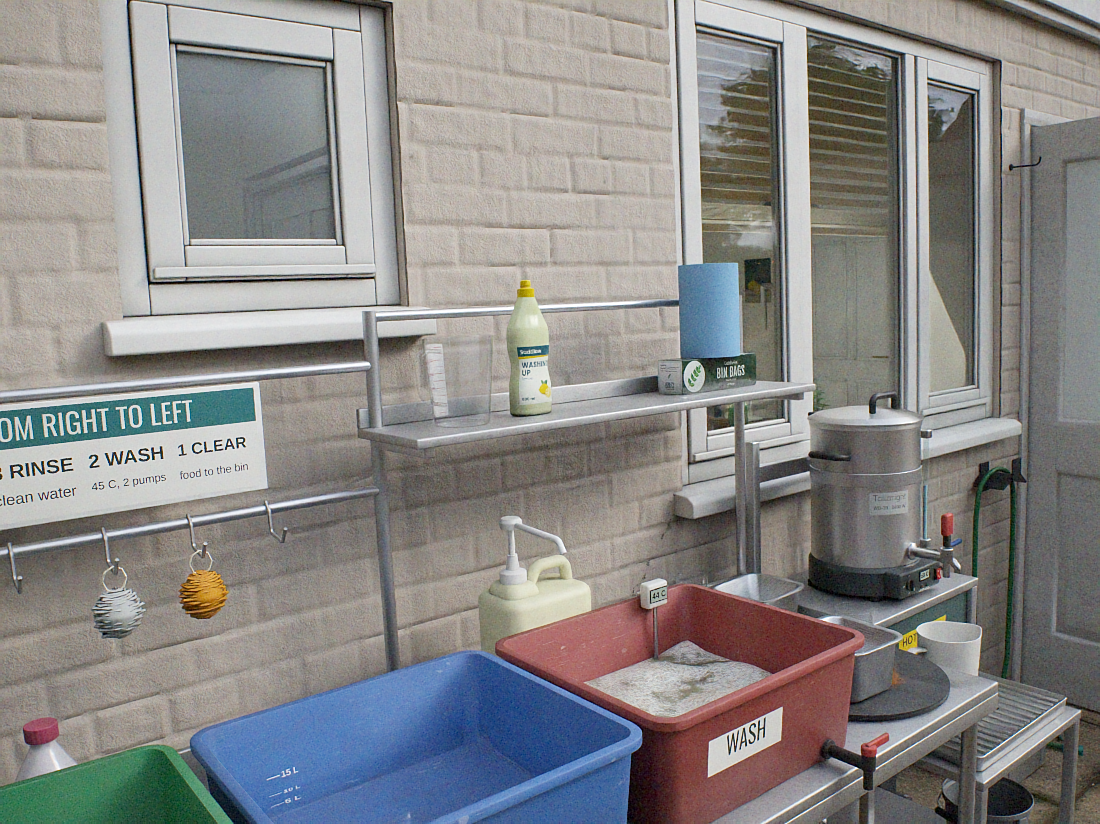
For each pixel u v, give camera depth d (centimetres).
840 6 242.0
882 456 201.6
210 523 136.4
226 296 150.5
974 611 218.8
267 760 126.2
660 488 211.5
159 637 144.7
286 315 151.1
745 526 211.4
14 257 128.4
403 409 156.1
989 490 309.8
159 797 116.3
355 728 134.4
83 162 133.1
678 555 216.9
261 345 147.3
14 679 131.9
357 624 166.1
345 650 165.1
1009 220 306.5
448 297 173.4
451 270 173.3
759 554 215.8
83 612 137.2
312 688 161.4
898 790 271.5
